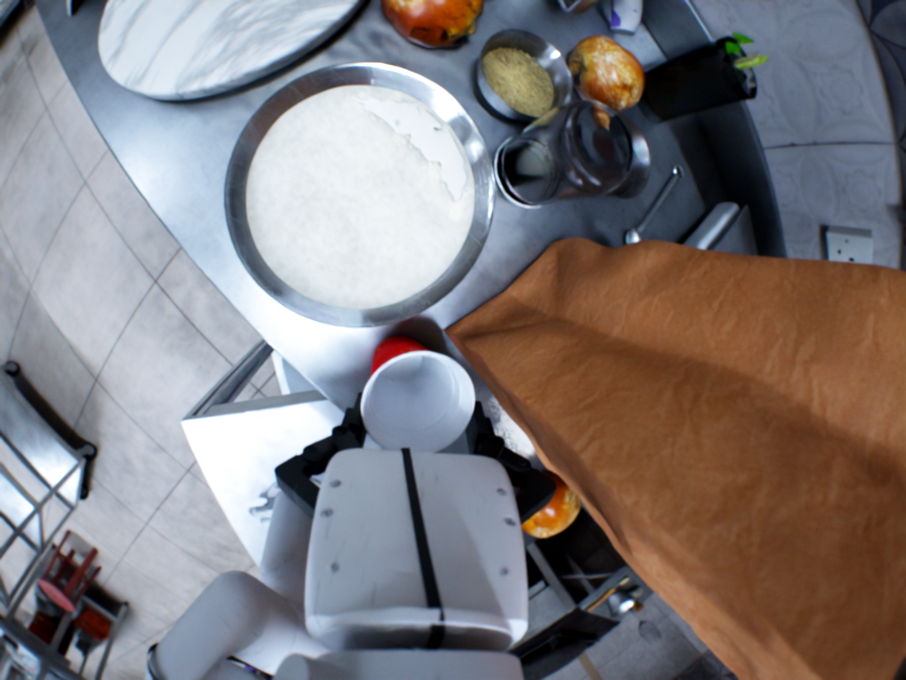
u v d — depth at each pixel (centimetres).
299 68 21.9
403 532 11.6
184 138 20.6
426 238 27.9
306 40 18.6
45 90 43.6
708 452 8.5
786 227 34.3
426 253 28.0
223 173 22.8
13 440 61.7
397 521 12.1
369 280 27.8
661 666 77.8
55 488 58.9
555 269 30.2
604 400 13.9
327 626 7.7
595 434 12.4
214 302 99.6
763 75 21.2
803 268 9.3
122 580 108.4
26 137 46.7
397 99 23.8
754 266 12.0
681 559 7.0
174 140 20.3
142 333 92.8
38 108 45.1
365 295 27.7
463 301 31.8
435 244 28.0
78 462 77.1
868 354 5.2
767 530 5.1
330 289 26.6
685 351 14.0
